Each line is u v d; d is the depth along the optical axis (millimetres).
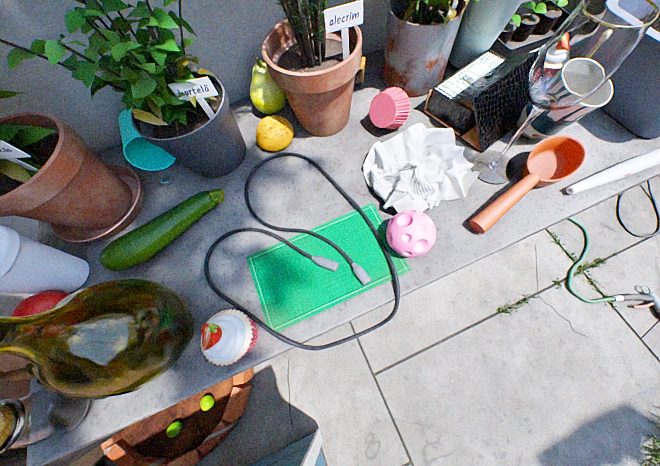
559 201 391
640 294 1083
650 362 1011
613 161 410
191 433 970
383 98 412
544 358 1042
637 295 1078
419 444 964
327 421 1012
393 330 1122
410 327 1122
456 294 1161
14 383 864
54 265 349
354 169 440
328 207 415
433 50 413
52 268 346
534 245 1222
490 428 967
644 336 1046
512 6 369
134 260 366
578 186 379
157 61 284
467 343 1083
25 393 879
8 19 321
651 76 371
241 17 416
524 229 378
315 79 339
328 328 346
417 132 428
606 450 919
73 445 314
